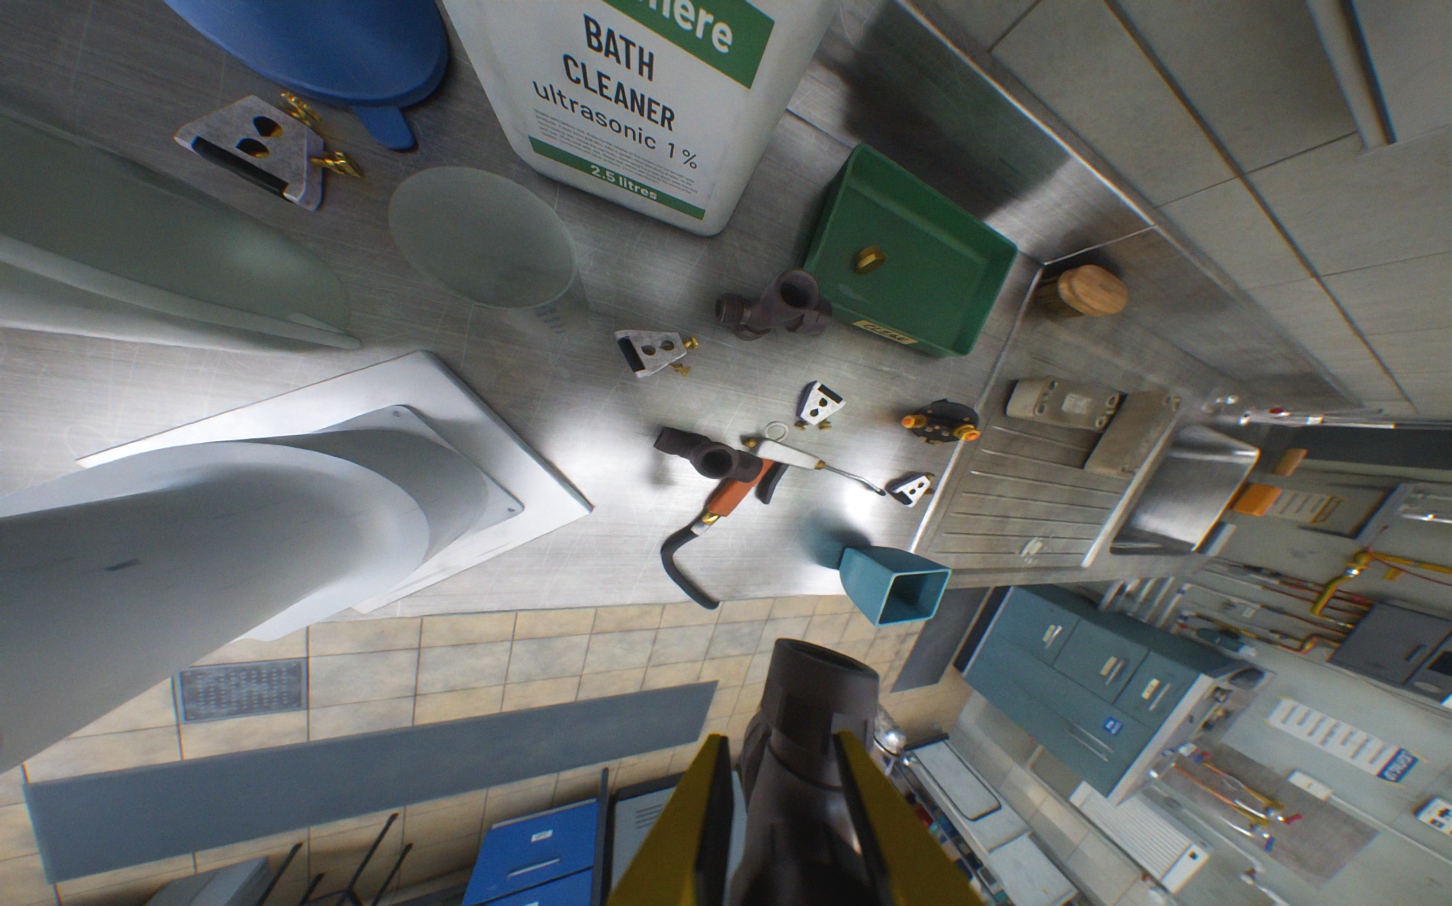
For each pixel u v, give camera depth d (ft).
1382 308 1.120
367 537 0.481
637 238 0.730
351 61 0.492
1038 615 6.276
